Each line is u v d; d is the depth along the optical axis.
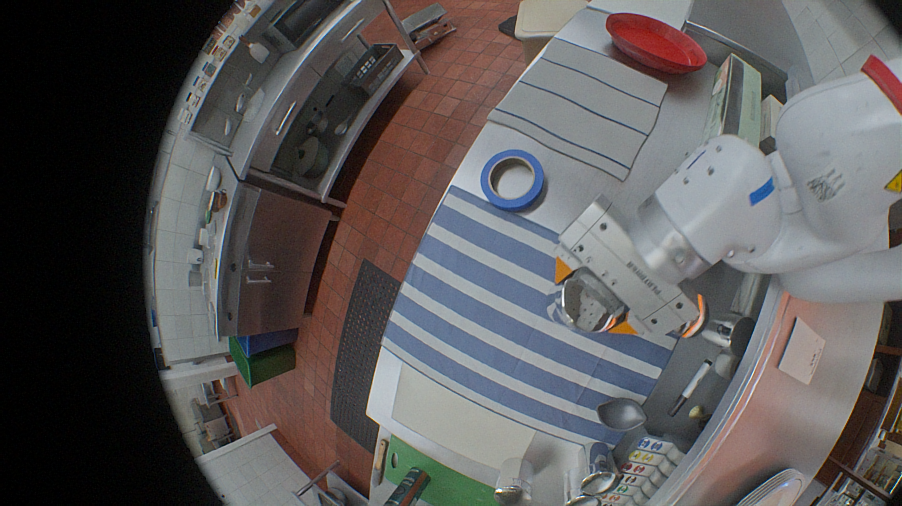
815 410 0.239
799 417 0.239
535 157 0.451
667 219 0.164
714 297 0.436
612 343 0.430
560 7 0.910
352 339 1.308
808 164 0.083
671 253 0.165
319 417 1.259
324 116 1.100
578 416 0.420
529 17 0.902
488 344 0.428
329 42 0.569
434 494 0.477
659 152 0.454
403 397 0.419
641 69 0.469
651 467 0.380
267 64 0.451
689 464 0.253
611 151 0.449
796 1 0.309
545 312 0.432
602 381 0.425
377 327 1.317
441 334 0.428
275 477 0.642
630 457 0.382
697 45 0.417
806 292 0.174
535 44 0.976
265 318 0.825
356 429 1.259
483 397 0.421
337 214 1.369
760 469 0.233
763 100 0.444
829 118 0.060
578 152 0.447
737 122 0.362
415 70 1.447
